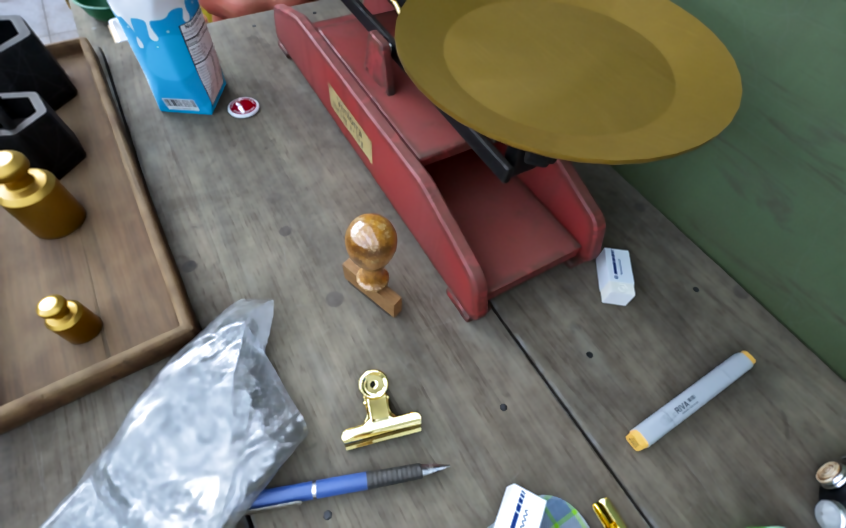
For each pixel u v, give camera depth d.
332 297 0.331
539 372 0.312
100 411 0.276
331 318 0.321
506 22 0.246
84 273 0.320
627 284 0.333
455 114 0.183
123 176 0.374
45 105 0.351
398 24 0.220
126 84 0.455
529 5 0.259
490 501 0.261
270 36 0.520
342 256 0.352
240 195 0.381
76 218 0.337
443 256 0.316
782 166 0.302
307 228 0.365
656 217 0.396
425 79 0.199
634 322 0.334
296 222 0.368
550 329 0.327
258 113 0.442
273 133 0.427
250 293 0.329
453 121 0.304
